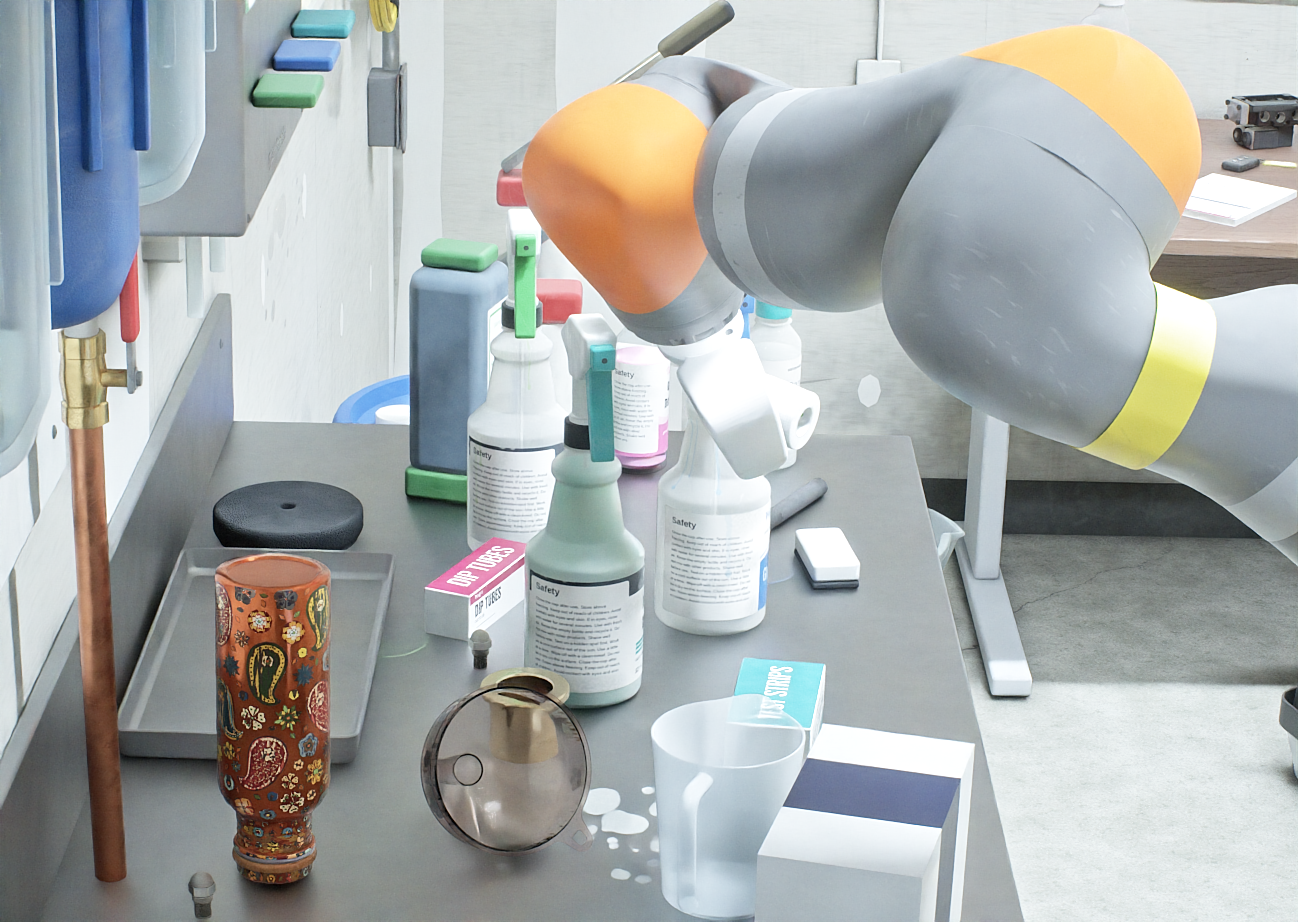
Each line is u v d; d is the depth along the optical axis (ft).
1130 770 13.319
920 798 5.618
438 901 6.207
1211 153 14.487
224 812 6.565
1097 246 4.881
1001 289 4.858
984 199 4.878
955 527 13.586
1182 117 5.017
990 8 15.007
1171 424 4.932
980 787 6.771
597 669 7.081
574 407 6.966
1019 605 15.121
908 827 5.503
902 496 8.540
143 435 7.613
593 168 5.910
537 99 15.200
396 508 8.360
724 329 6.564
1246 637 14.777
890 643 7.542
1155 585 15.407
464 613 7.469
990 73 5.109
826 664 7.411
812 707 6.642
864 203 5.350
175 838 6.439
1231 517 16.020
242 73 6.224
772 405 6.415
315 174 11.618
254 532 7.931
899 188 5.327
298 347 11.190
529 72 15.148
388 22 11.936
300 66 6.673
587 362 6.785
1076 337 4.874
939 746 5.836
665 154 5.942
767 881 5.406
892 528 8.300
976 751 6.951
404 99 13.792
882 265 5.049
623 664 7.114
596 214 5.932
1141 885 12.277
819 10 15.019
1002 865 6.410
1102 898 12.166
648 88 6.090
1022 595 15.247
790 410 6.733
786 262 5.452
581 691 7.097
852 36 15.068
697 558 7.473
